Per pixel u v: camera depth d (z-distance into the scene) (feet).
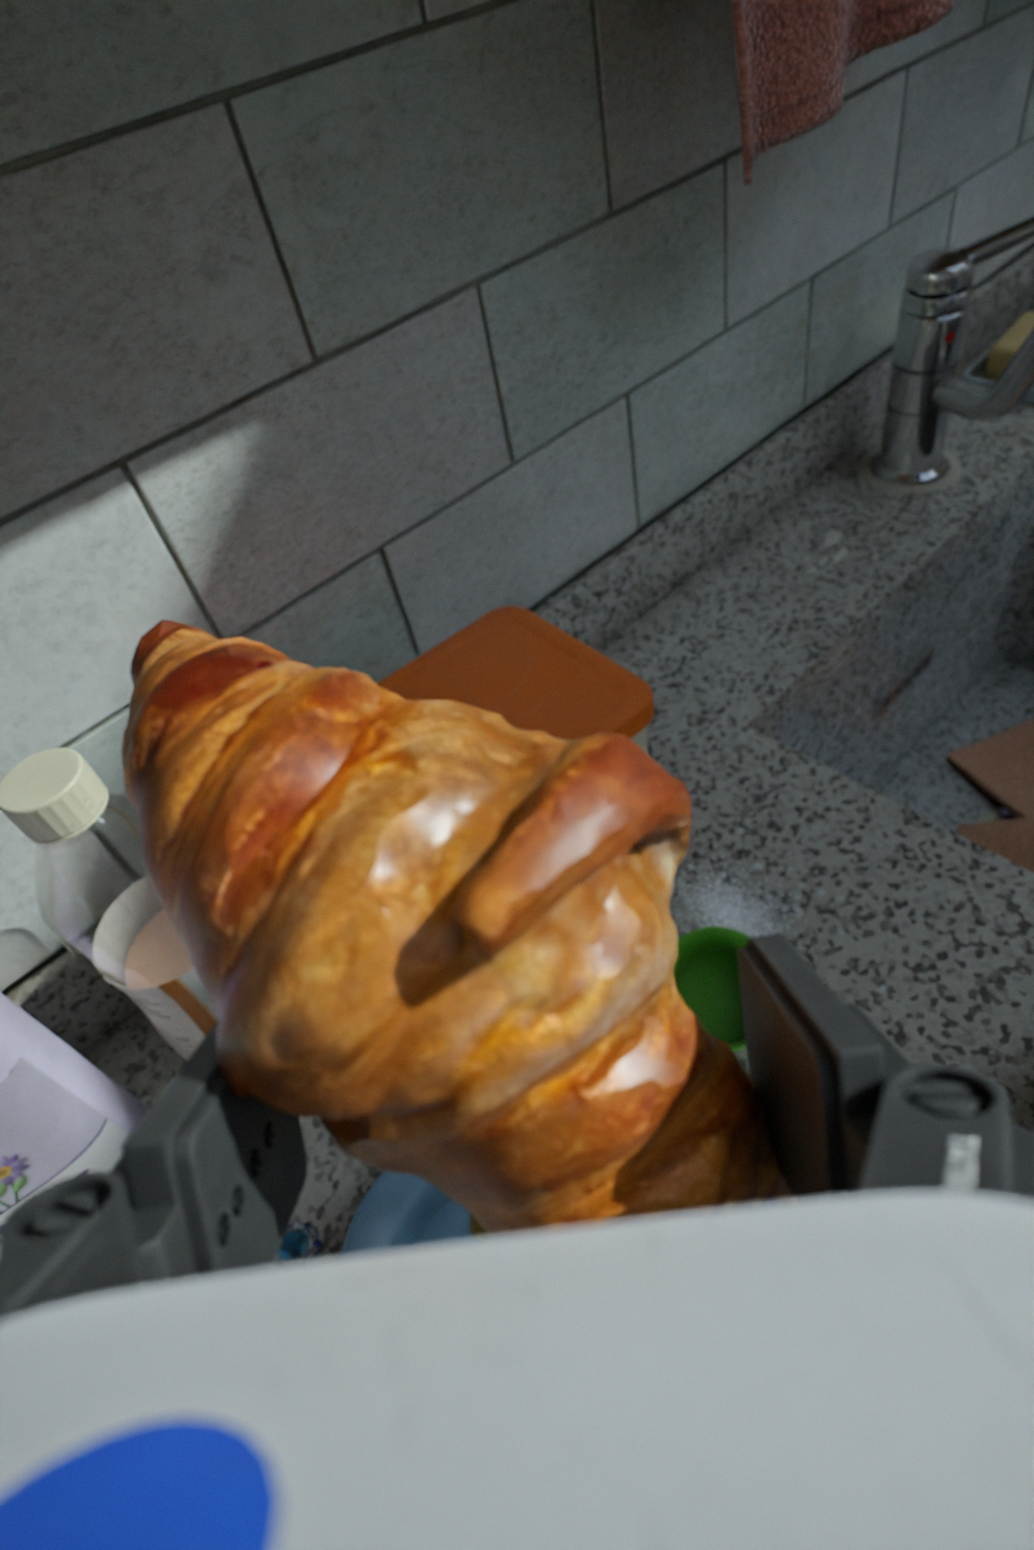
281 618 1.445
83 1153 1.194
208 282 1.133
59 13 0.915
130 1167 0.320
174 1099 0.349
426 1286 0.207
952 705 2.751
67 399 1.082
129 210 1.037
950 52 1.997
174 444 1.197
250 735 0.387
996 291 2.623
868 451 2.438
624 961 0.359
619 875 0.381
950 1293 0.184
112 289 1.062
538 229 1.446
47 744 1.267
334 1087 0.340
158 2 0.967
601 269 1.578
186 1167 0.325
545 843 0.330
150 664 0.468
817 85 1.316
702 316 1.824
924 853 1.516
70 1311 0.219
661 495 2.005
